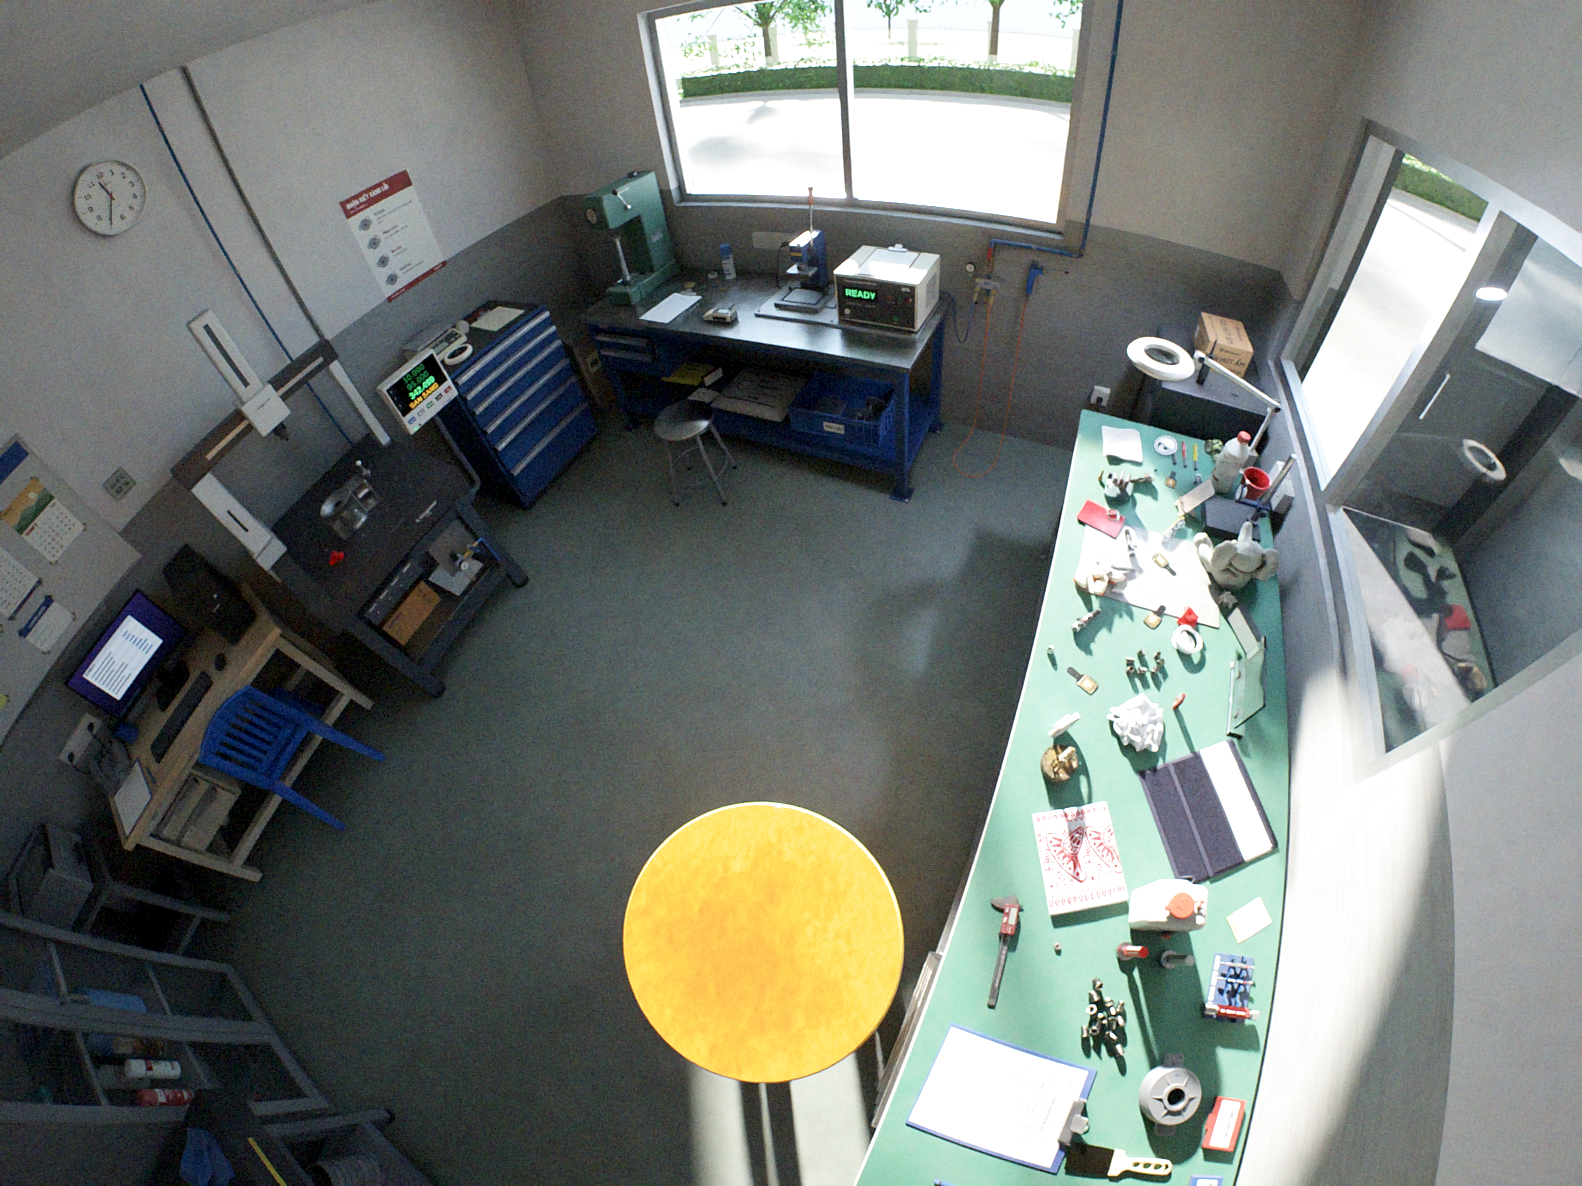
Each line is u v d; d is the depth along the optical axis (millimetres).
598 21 2059
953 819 1849
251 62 1048
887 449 2889
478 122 2239
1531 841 406
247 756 1377
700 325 2582
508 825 1757
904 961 1513
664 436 2558
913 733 2082
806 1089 1216
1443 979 436
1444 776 629
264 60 1094
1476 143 702
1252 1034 730
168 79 771
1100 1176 584
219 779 1257
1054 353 2735
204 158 1050
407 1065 1047
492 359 2376
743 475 3065
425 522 1888
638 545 2737
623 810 1847
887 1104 735
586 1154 981
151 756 1034
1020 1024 816
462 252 2482
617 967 1449
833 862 1139
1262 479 1706
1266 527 1652
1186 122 1714
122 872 911
